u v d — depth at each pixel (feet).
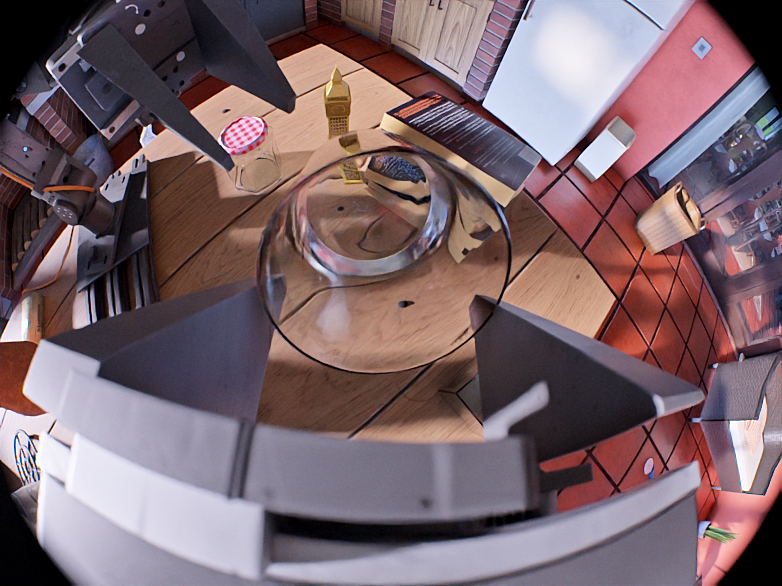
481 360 0.370
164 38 0.251
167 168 1.359
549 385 0.219
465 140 1.029
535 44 3.115
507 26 3.163
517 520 0.175
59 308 1.050
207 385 0.189
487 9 3.106
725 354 4.537
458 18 3.606
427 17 3.960
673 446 3.755
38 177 0.506
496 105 4.659
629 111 3.968
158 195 1.310
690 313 4.591
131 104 0.307
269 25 4.629
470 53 4.097
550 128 4.157
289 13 4.640
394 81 5.040
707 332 4.583
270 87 0.368
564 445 0.182
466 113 1.120
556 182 4.817
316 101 1.575
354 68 1.701
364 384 1.206
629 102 3.823
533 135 4.549
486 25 3.406
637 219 4.826
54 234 3.412
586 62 2.745
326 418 1.153
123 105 0.300
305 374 1.189
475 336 0.401
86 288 1.029
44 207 3.251
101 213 0.974
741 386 2.856
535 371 0.243
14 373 0.539
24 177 0.435
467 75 4.549
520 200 1.533
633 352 4.131
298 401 1.157
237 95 1.549
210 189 1.350
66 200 0.694
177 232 1.271
